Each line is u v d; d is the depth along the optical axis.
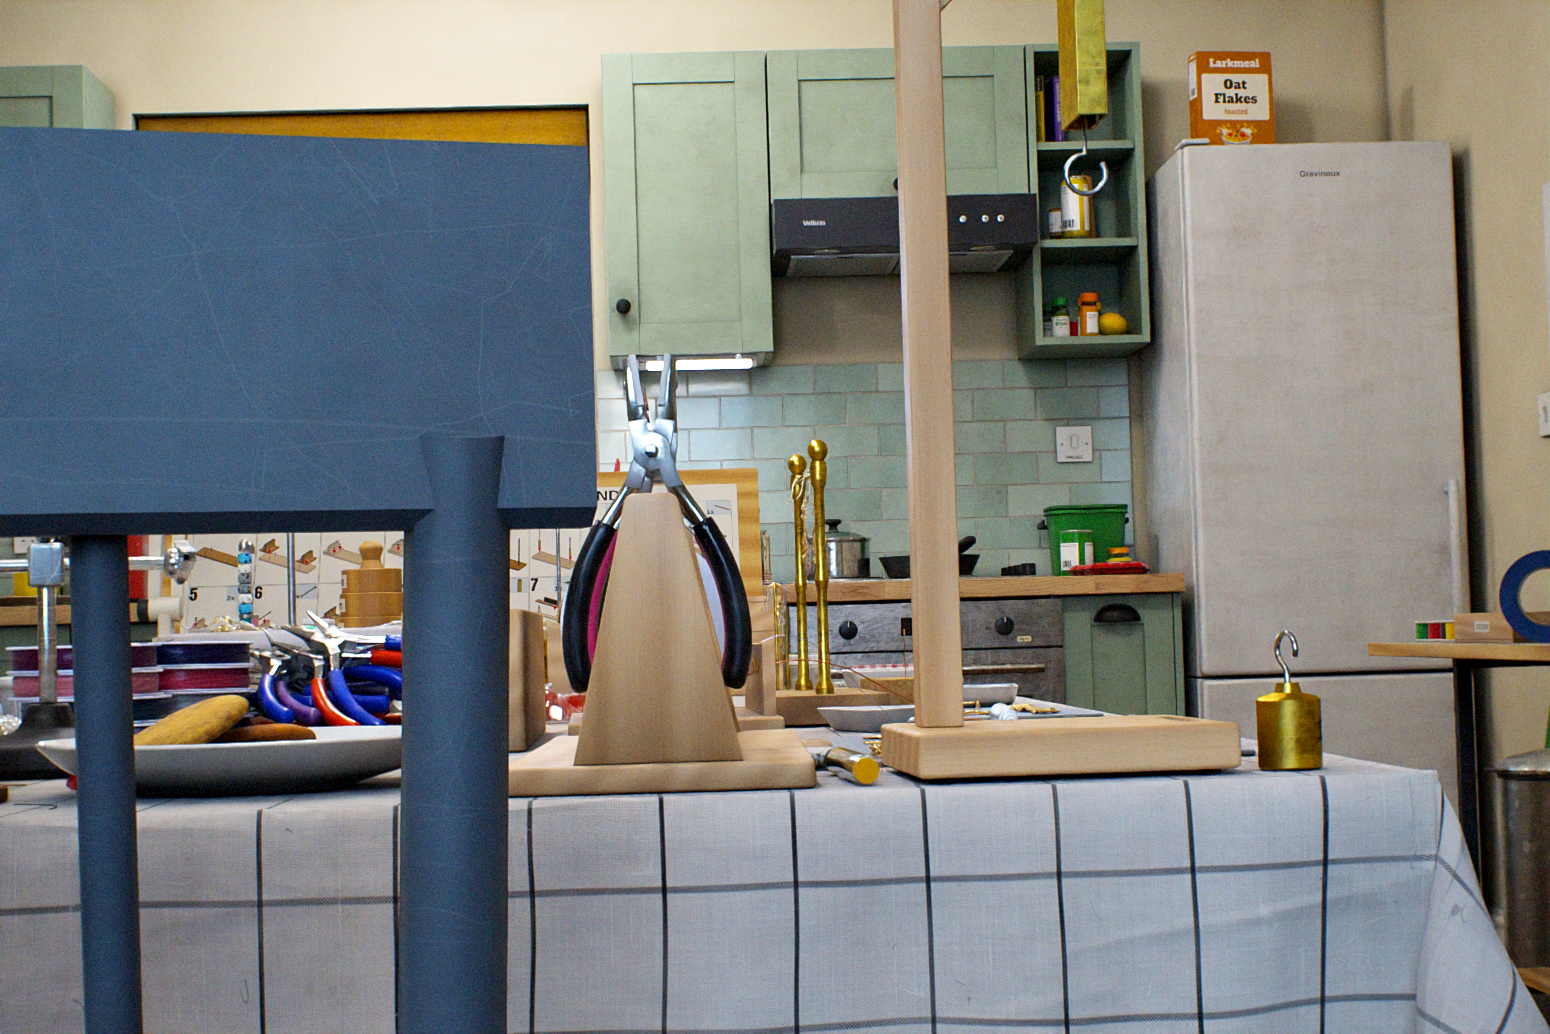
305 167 0.529
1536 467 5.352
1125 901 0.883
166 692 1.506
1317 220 5.718
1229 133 6.011
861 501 6.298
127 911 0.536
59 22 6.287
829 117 6.027
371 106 6.306
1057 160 6.191
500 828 0.550
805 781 0.911
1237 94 6.020
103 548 0.524
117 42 6.290
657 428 0.952
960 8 6.369
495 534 0.539
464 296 0.539
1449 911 0.876
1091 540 6.000
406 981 0.551
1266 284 5.708
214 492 0.520
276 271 0.526
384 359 0.533
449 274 0.538
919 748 0.910
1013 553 6.306
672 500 0.920
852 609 5.668
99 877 0.533
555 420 0.544
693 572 0.919
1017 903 0.878
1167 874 0.883
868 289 6.330
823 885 0.879
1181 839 0.883
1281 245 5.713
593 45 6.332
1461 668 4.319
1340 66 6.397
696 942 0.874
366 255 0.532
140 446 0.516
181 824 0.873
